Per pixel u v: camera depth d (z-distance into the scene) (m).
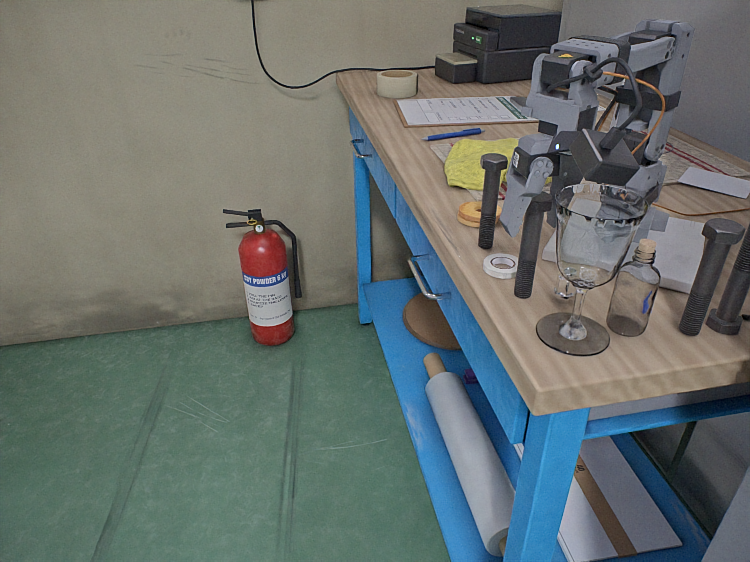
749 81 1.113
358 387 1.821
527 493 0.670
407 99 1.379
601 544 1.136
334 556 1.330
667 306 0.623
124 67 1.637
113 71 1.637
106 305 2.021
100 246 1.903
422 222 0.858
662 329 0.587
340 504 1.450
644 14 1.392
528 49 1.509
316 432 1.659
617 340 0.573
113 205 1.840
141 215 1.875
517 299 0.638
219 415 1.722
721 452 1.301
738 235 0.507
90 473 1.542
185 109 1.730
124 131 1.728
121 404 1.766
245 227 1.970
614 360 0.546
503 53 1.489
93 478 1.527
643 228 0.703
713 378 0.553
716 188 0.893
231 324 2.121
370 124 1.220
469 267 0.699
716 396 0.715
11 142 1.682
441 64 1.570
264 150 1.843
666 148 1.054
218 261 2.017
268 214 1.962
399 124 1.217
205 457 1.585
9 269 1.883
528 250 0.604
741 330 0.584
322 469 1.545
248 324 2.119
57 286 1.947
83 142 1.722
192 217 1.913
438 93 1.444
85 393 1.810
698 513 1.401
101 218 1.854
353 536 1.373
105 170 1.777
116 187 1.811
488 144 0.948
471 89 1.476
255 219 1.805
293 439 1.637
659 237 0.727
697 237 0.726
